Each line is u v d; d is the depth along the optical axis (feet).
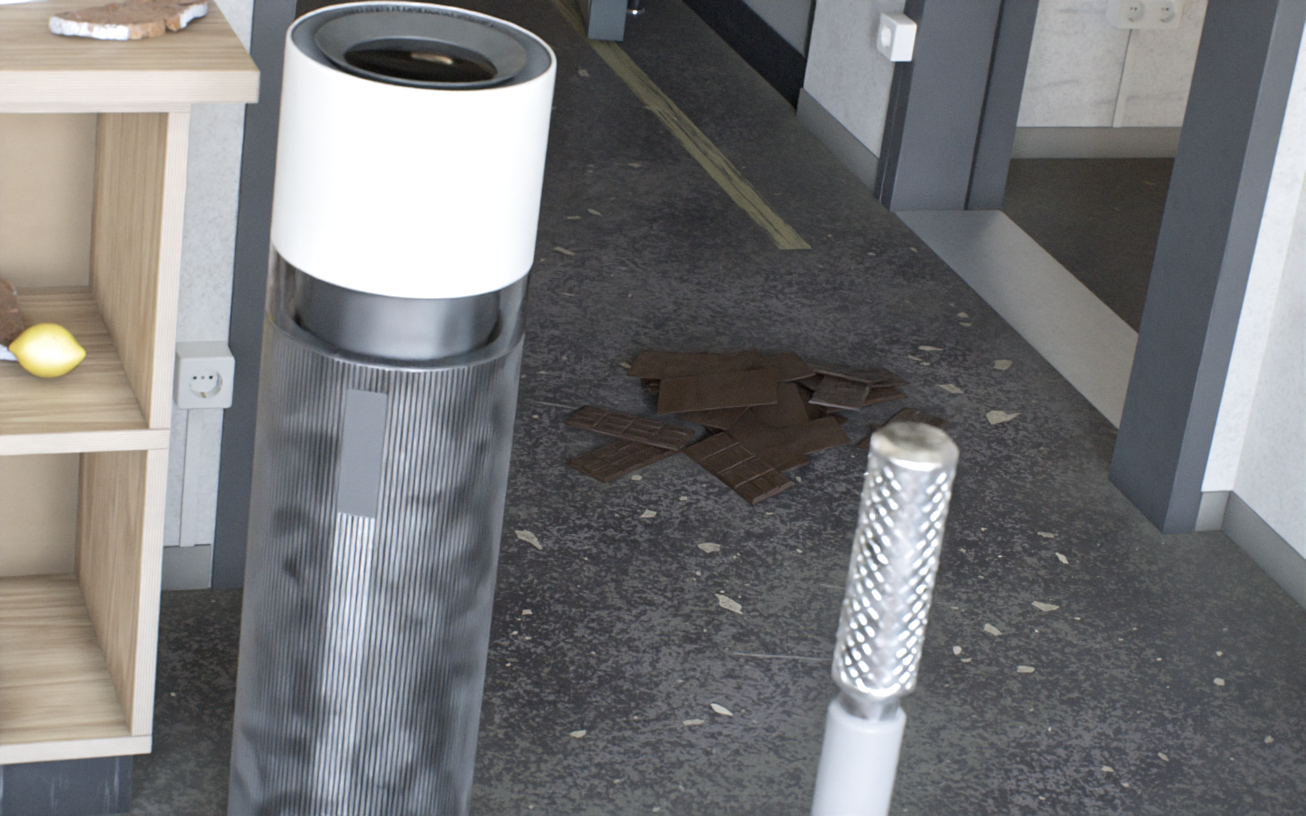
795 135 17.837
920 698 11.952
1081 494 13.850
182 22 9.408
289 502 8.936
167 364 9.655
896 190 16.815
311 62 8.411
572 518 12.983
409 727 9.207
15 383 9.914
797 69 18.222
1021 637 12.521
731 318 15.202
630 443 13.685
